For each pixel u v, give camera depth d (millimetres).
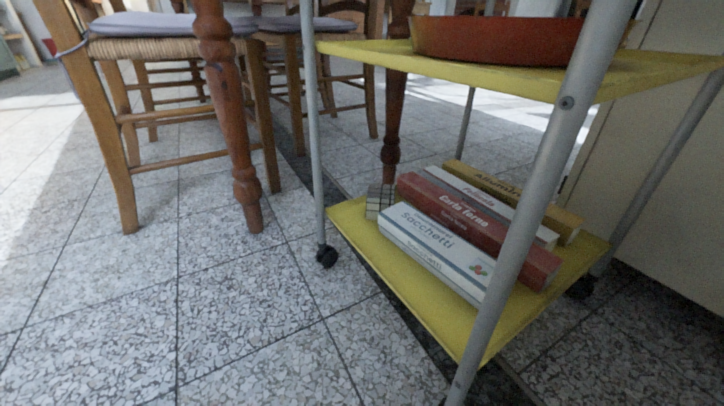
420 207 613
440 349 507
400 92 789
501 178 1069
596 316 571
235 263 673
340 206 616
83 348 495
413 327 542
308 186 988
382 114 1761
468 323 390
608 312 580
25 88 2151
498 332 380
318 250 657
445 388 453
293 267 666
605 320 566
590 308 587
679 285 518
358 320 552
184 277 634
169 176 1028
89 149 1217
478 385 458
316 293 604
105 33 595
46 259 671
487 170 1125
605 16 136
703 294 493
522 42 302
